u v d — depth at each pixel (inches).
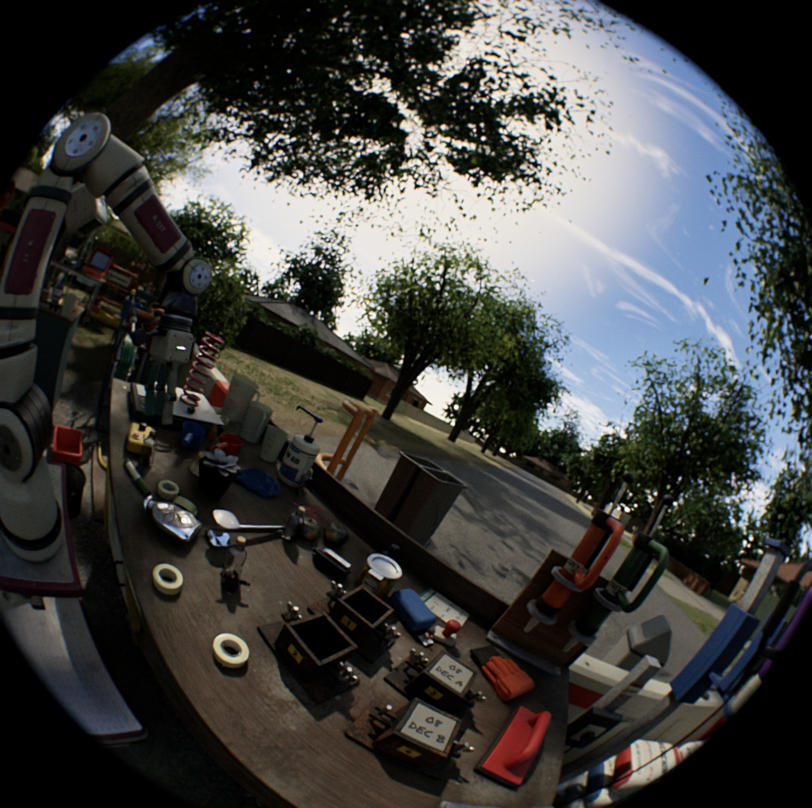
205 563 16.06
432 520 96.87
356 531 34.63
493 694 14.20
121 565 20.77
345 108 145.27
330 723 8.50
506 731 9.45
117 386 28.16
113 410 23.24
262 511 27.57
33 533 4.28
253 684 9.00
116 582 18.63
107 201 6.18
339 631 14.12
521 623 22.22
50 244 3.75
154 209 9.09
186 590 12.59
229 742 4.26
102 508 34.65
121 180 5.82
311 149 270.36
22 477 4.18
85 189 4.91
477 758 7.19
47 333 28.91
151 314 92.41
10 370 3.25
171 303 13.52
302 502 34.58
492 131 159.53
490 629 23.52
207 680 7.45
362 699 11.26
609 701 12.77
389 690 12.77
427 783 4.94
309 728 7.59
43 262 3.78
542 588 22.45
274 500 31.16
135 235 9.24
